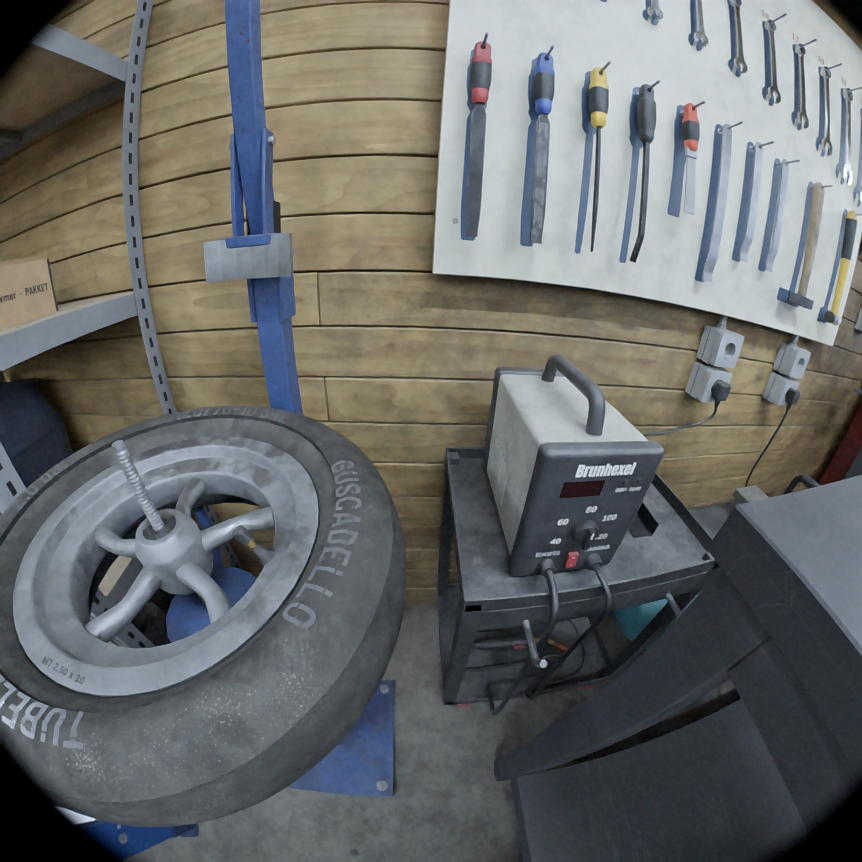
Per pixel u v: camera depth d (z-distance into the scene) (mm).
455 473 604
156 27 227
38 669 77
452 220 432
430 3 294
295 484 270
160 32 236
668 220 438
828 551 91
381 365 575
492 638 699
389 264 497
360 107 374
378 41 321
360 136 397
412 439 651
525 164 397
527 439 368
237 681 106
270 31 285
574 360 597
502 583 394
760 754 299
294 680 118
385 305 527
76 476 214
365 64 340
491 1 268
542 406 407
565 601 369
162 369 513
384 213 473
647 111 327
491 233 444
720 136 360
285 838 311
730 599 126
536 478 325
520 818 313
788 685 76
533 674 628
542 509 338
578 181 410
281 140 383
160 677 107
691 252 463
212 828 280
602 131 372
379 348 561
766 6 201
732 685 601
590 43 300
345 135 393
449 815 409
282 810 366
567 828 278
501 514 470
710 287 494
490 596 376
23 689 57
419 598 921
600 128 346
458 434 654
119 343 495
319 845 315
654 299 503
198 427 320
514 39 301
